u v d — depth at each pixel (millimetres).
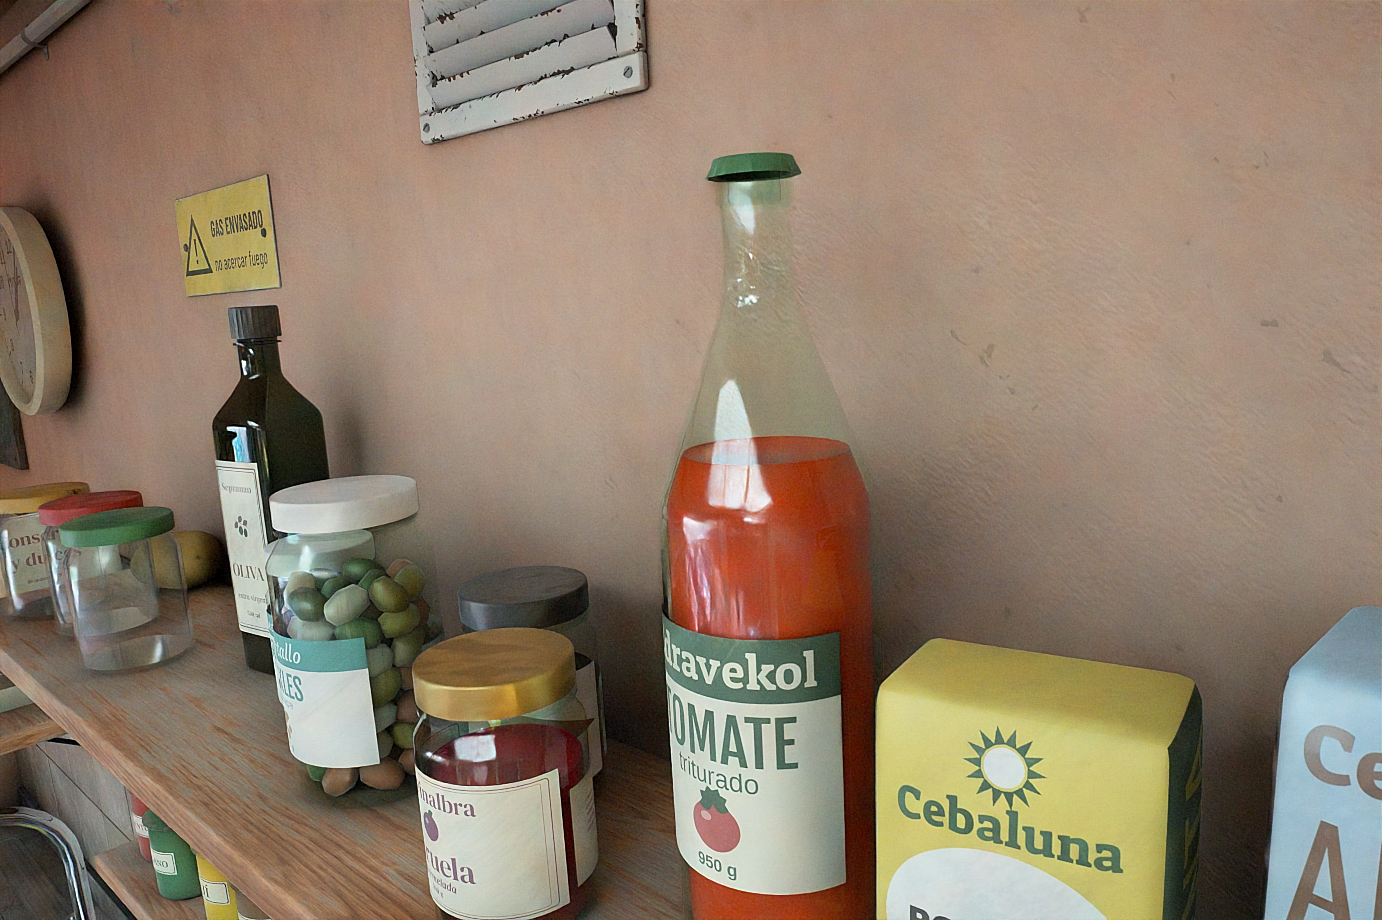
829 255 427
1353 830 214
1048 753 260
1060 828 259
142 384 1037
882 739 291
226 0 766
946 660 304
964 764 273
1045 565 384
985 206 376
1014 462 385
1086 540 371
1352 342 302
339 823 490
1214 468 336
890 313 412
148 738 600
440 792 375
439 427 658
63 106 1070
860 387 428
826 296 432
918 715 282
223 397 895
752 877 348
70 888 1227
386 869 448
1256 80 307
